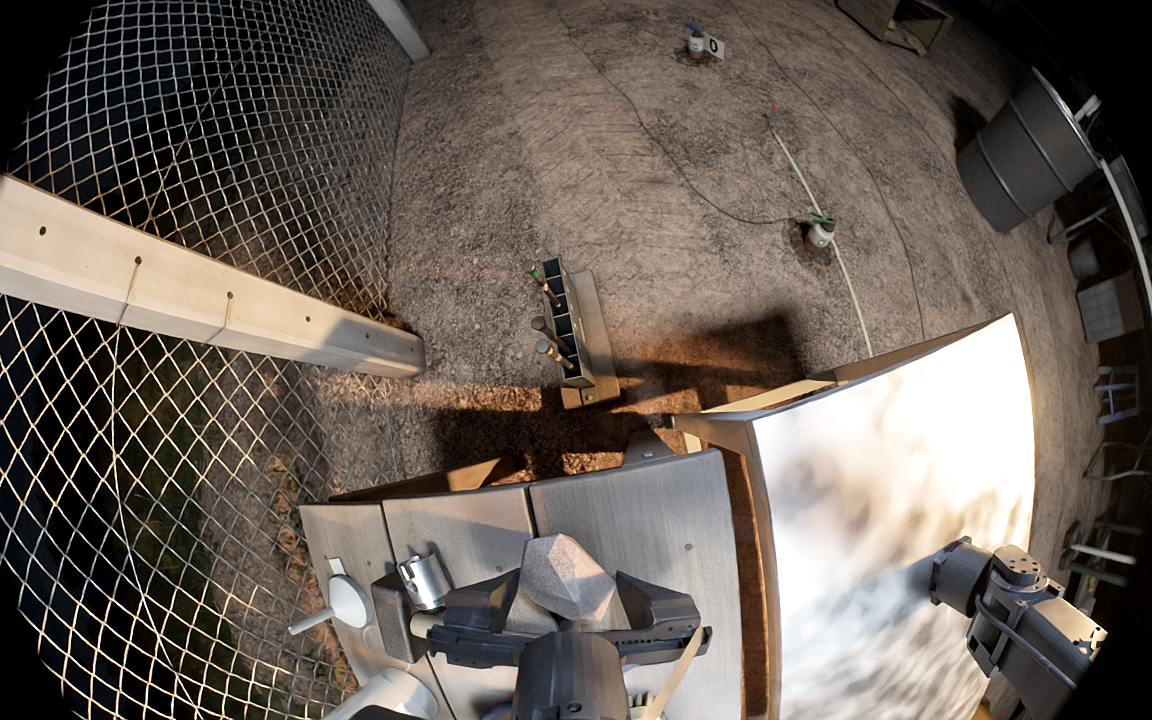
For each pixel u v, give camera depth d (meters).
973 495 0.151
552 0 1.221
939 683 0.106
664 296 0.892
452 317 1.018
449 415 0.979
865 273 0.766
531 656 0.133
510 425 0.936
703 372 0.847
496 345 0.974
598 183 0.976
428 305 1.044
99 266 0.127
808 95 0.857
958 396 0.170
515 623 0.264
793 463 0.205
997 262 0.590
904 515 0.174
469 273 1.026
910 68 0.719
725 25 0.973
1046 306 0.454
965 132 0.625
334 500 0.355
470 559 0.280
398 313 1.068
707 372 0.845
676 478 0.255
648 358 0.881
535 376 0.939
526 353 0.952
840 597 0.178
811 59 0.865
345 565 0.310
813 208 0.823
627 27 1.071
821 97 0.843
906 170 0.738
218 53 9.683
